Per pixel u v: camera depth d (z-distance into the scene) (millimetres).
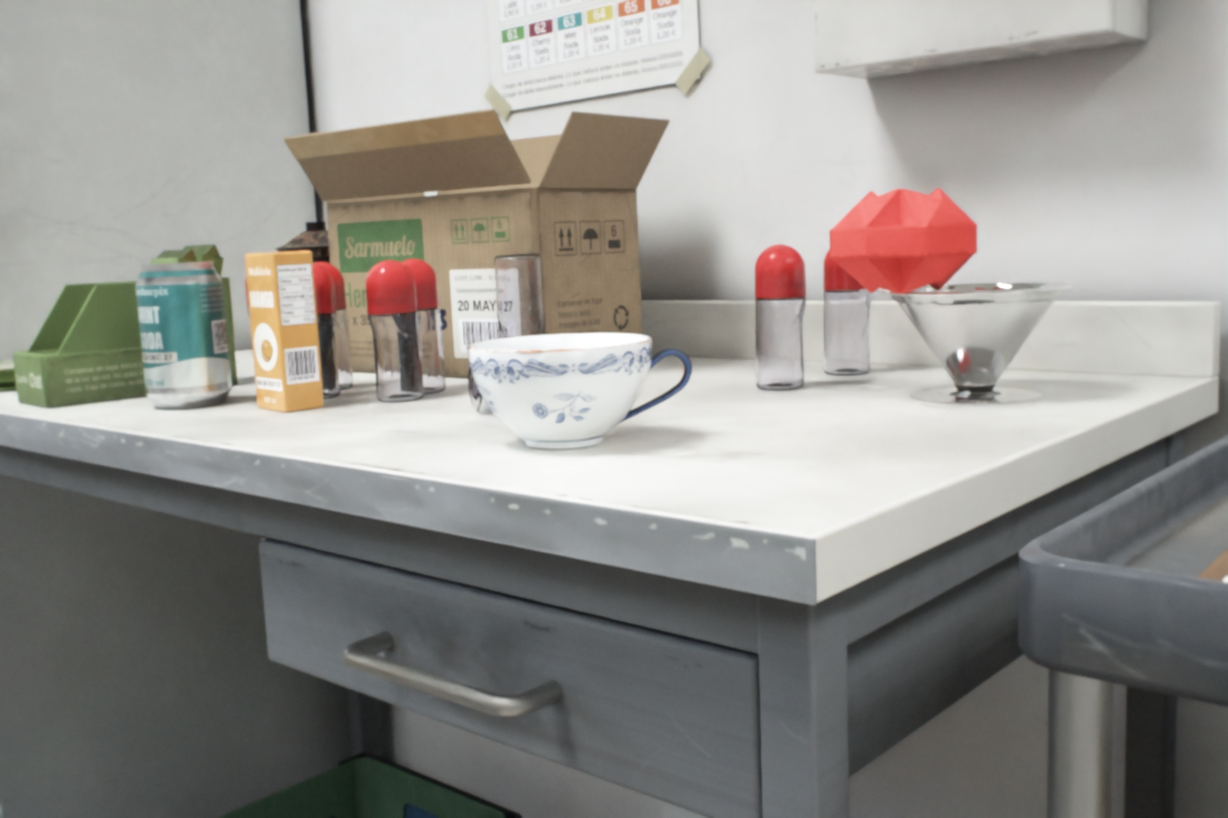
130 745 1445
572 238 1034
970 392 825
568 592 611
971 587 698
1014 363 970
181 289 924
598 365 654
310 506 756
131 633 1437
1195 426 915
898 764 1131
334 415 872
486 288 1041
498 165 994
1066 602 465
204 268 941
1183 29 883
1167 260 912
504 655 648
